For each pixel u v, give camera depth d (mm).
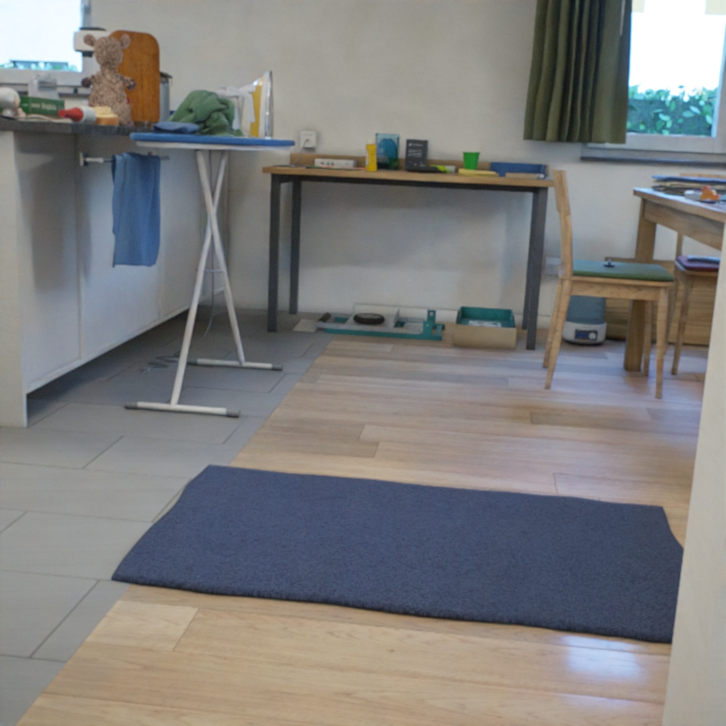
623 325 4616
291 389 3434
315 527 2197
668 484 2615
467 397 3432
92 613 1770
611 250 4752
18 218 2726
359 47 4694
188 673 1586
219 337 4271
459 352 4190
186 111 3031
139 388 3352
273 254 4356
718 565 749
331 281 4960
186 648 1664
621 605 1877
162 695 1521
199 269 3271
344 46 4702
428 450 2811
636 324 3929
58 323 3065
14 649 1636
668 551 2141
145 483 2442
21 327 2790
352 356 4013
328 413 3152
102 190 3342
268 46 4747
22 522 2165
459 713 1509
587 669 1655
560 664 1667
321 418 3091
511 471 2660
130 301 3687
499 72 4638
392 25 4653
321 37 4706
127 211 2872
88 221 3242
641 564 2071
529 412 3272
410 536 2170
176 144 2663
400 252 4884
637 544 2176
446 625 1785
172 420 2994
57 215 3003
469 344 4308
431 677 1608
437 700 1541
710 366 819
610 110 4428
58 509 2250
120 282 3570
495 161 4730
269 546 2082
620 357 4236
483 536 2189
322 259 4941
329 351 4090
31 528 2135
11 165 2680
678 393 3633
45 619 1740
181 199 4220
